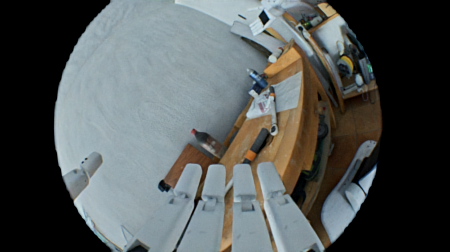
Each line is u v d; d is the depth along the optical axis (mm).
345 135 374
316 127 247
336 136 481
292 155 173
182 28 687
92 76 310
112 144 408
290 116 240
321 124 391
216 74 712
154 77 561
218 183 56
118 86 459
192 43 693
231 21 849
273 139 253
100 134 371
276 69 520
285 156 181
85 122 292
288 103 279
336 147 439
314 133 234
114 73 441
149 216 398
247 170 64
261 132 277
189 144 572
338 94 408
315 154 334
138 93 515
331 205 125
